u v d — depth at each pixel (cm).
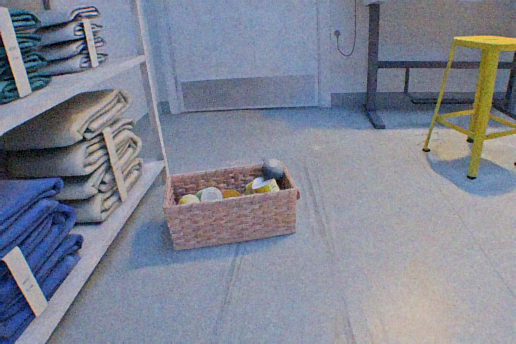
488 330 71.7
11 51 72.8
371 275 93.1
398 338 73.7
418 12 199.9
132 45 199.4
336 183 141.1
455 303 80.1
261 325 81.5
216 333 80.2
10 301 65.4
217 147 184.9
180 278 98.4
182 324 83.2
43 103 71.2
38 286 71.9
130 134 125.0
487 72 119.9
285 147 178.0
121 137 117.8
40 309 71.9
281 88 232.2
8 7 103.1
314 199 131.6
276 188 111.2
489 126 185.3
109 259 107.6
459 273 89.1
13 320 66.3
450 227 107.9
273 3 207.7
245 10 211.3
